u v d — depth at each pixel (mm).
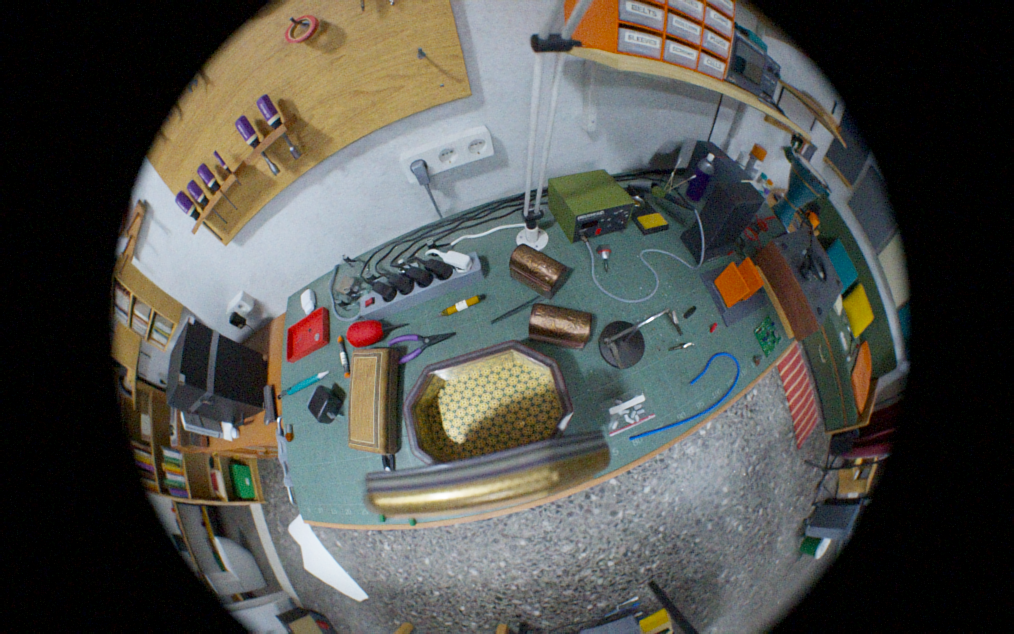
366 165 420
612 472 359
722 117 435
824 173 580
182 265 254
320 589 769
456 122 411
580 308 479
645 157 606
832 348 737
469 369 398
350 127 308
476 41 251
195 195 153
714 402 371
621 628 515
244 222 326
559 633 664
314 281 610
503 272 529
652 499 987
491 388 410
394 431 411
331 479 391
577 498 1059
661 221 518
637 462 358
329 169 382
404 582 890
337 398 439
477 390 411
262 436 487
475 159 477
